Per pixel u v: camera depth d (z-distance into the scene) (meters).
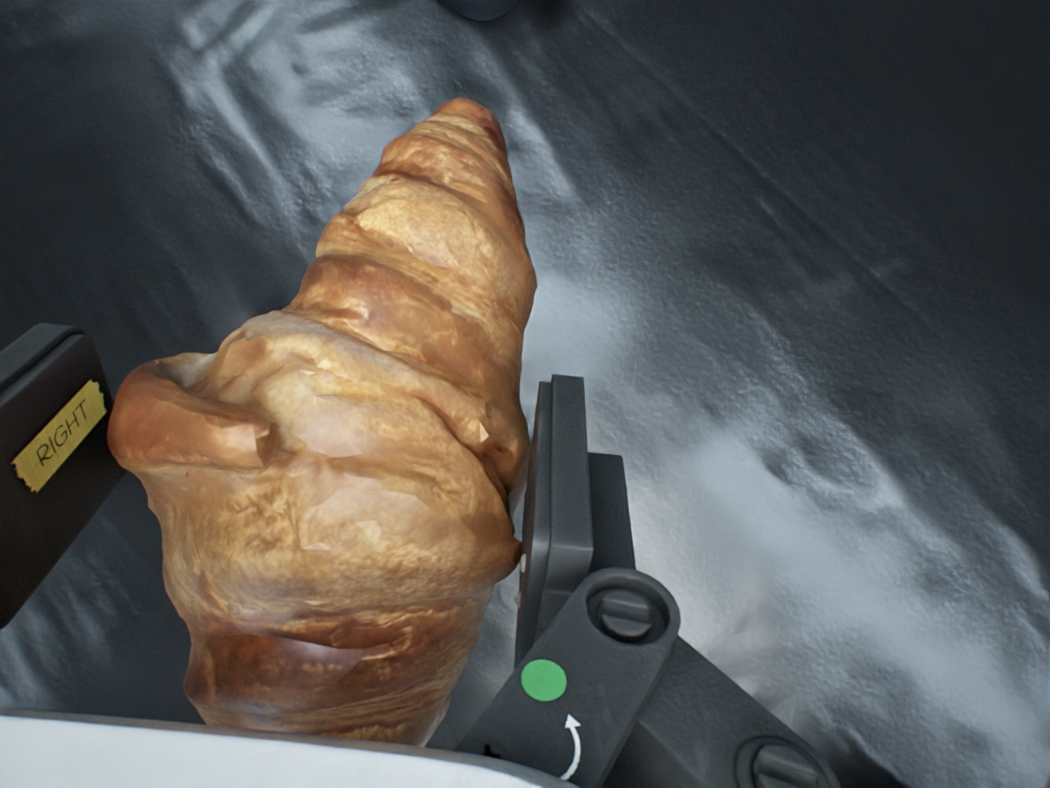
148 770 0.053
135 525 0.429
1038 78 0.428
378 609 0.106
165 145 0.449
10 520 0.100
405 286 0.118
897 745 0.398
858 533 0.409
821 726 0.401
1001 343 0.415
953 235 0.422
